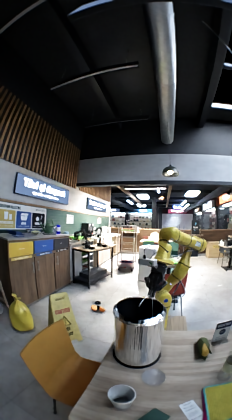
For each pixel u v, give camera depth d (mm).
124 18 1103
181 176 3653
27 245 1834
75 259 3106
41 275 2036
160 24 827
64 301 1305
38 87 2211
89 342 1199
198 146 3642
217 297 2204
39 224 2785
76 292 2480
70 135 3727
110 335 1378
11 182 2073
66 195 3699
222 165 3452
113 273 3835
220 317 1566
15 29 757
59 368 459
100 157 4186
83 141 4397
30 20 720
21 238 1727
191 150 3671
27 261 1790
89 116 3897
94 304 2126
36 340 447
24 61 1566
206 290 2586
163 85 1873
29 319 1154
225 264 4280
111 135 4209
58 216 3440
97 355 1006
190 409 142
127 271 4070
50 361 442
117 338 474
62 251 2673
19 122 2001
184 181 3613
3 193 1915
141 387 292
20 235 1873
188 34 1294
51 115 2847
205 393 200
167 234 744
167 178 3721
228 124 3512
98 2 326
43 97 2448
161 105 2400
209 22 923
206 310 1841
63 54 1721
